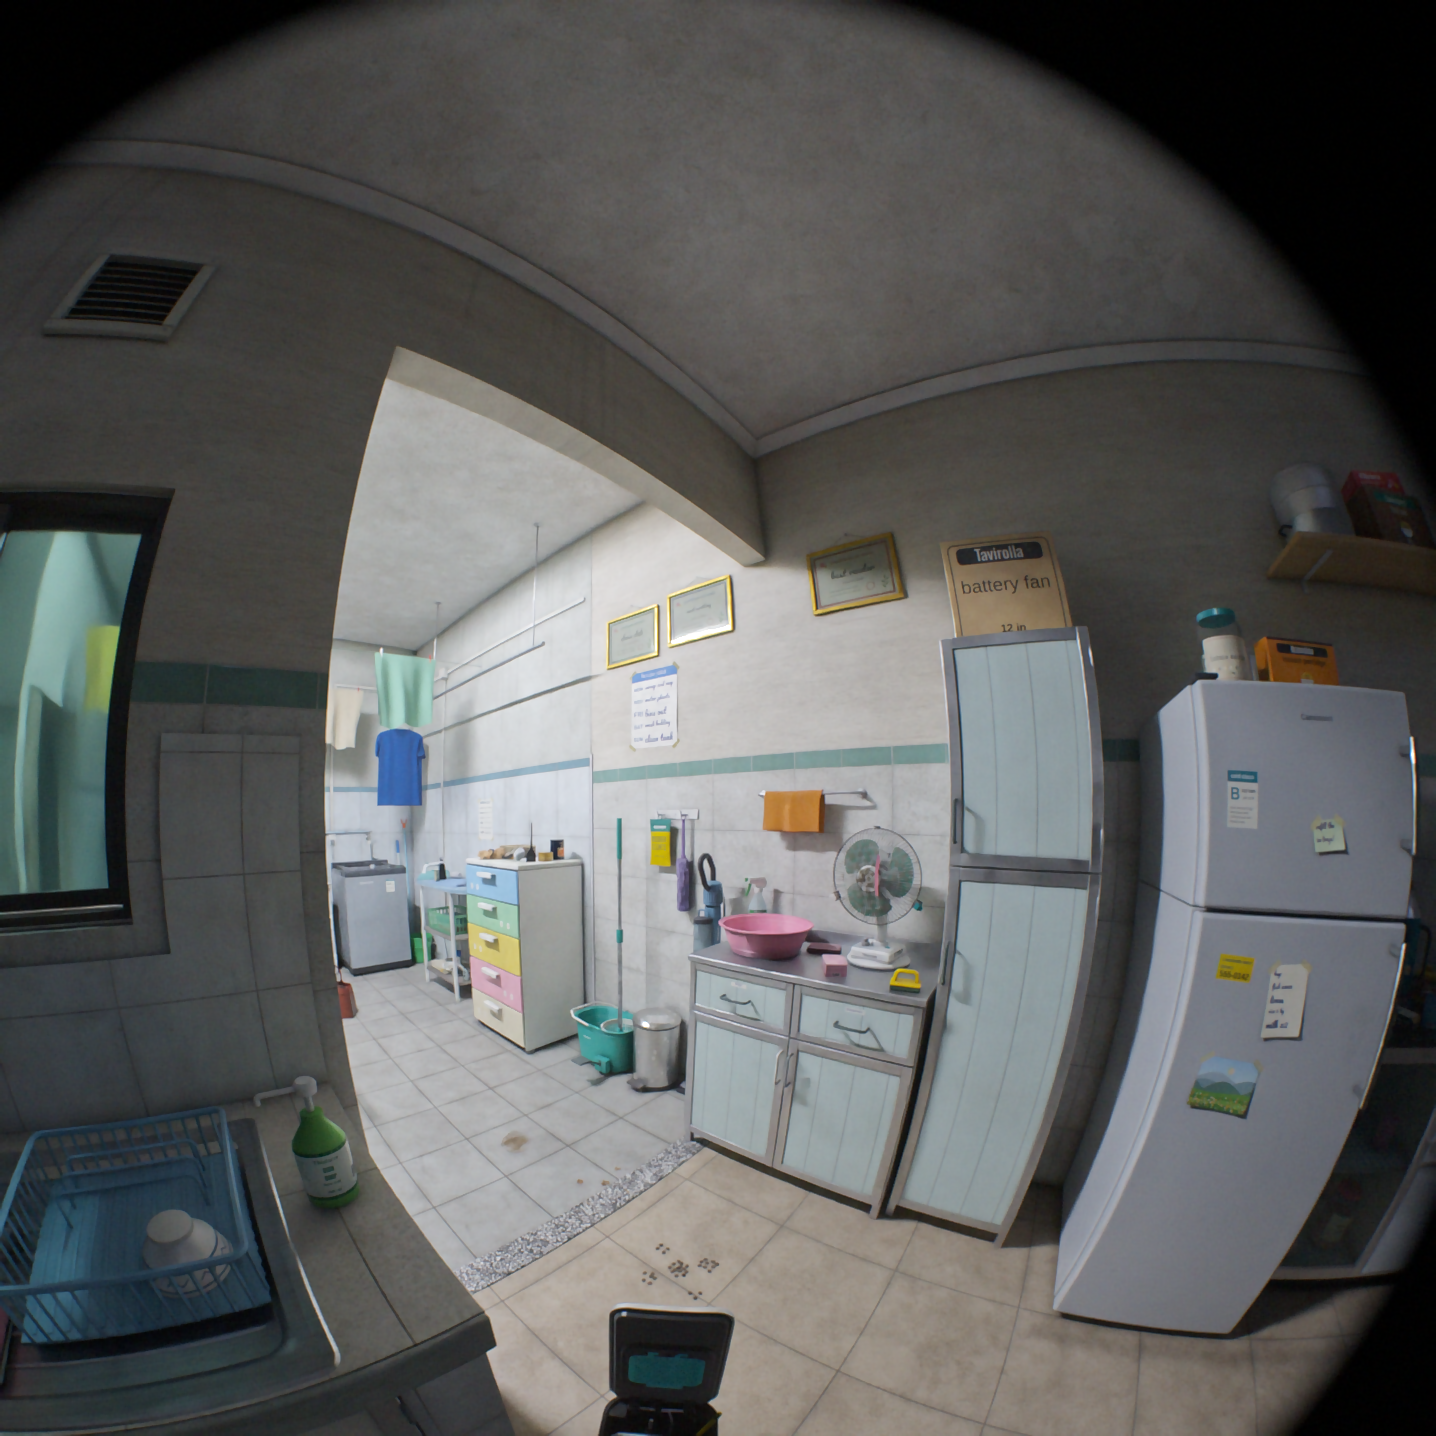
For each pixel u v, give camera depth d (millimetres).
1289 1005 331
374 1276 359
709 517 1561
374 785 4396
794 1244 1146
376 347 668
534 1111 1987
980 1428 382
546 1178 1532
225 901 638
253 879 672
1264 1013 378
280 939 705
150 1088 521
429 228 611
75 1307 149
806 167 404
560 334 1010
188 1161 436
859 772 1664
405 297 669
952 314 785
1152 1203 486
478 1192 1426
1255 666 588
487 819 3554
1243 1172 330
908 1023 1157
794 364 1234
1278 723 356
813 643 1750
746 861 2041
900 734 1542
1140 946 867
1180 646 785
